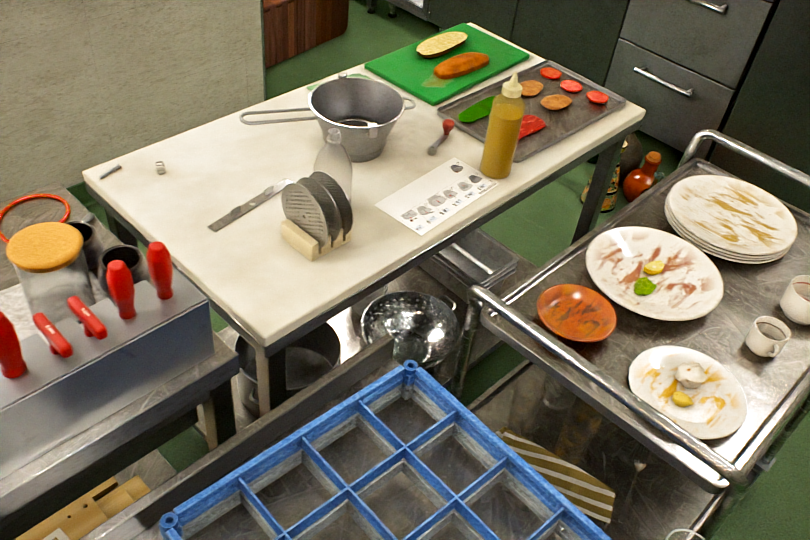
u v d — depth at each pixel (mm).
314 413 1387
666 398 1300
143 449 1317
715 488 1176
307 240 1403
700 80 3037
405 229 1514
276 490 1267
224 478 1170
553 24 3409
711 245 1568
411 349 2123
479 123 1825
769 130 2909
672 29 3025
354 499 1182
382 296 2135
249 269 1390
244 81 3072
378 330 2138
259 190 1562
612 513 1506
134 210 1480
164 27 2675
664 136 3264
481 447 1306
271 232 1470
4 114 2431
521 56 2071
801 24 2662
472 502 1260
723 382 1333
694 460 1221
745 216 1662
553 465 1550
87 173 1550
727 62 2928
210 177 1578
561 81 2015
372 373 1468
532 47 3547
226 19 2846
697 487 1568
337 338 1955
